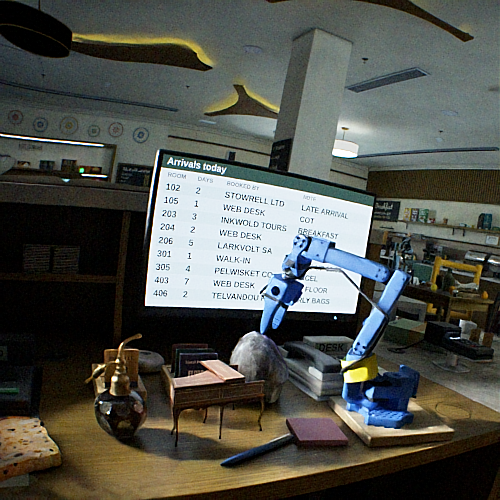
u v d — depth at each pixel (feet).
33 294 2.932
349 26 9.859
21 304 2.887
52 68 13.492
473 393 3.243
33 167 19.200
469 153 21.782
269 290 2.223
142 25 10.175
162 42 11.493
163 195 2.479
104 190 2.479
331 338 3.338
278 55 12.513
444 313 12.512
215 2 8.901
